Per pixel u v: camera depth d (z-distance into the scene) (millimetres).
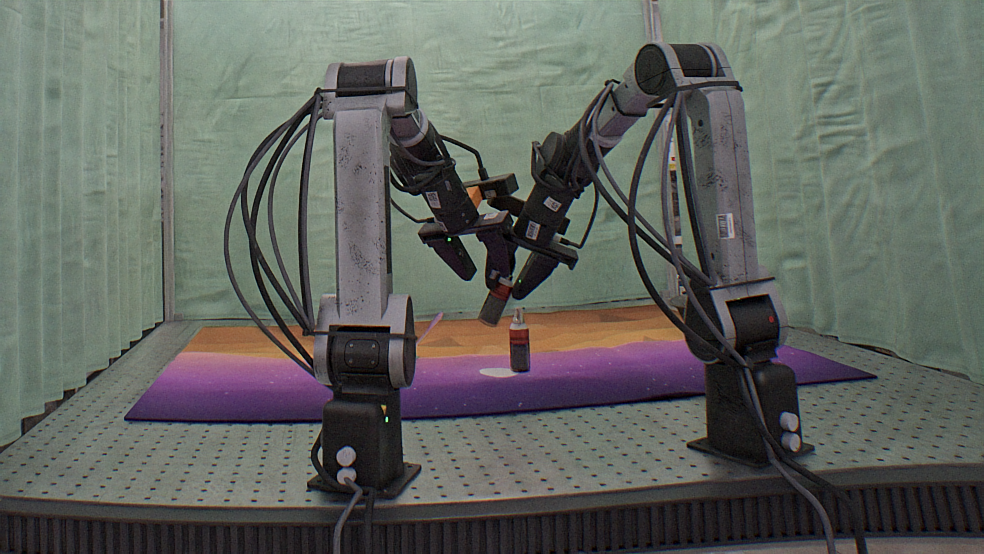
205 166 1861
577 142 1002
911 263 959
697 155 791
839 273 1113
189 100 1893
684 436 768
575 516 621
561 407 918
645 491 642
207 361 1292
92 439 863
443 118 1857
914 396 814
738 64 1458
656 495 631
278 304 1767
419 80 1879
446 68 1881
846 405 805
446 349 1311
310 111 946
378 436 697
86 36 1327
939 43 919
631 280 1747
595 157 997
